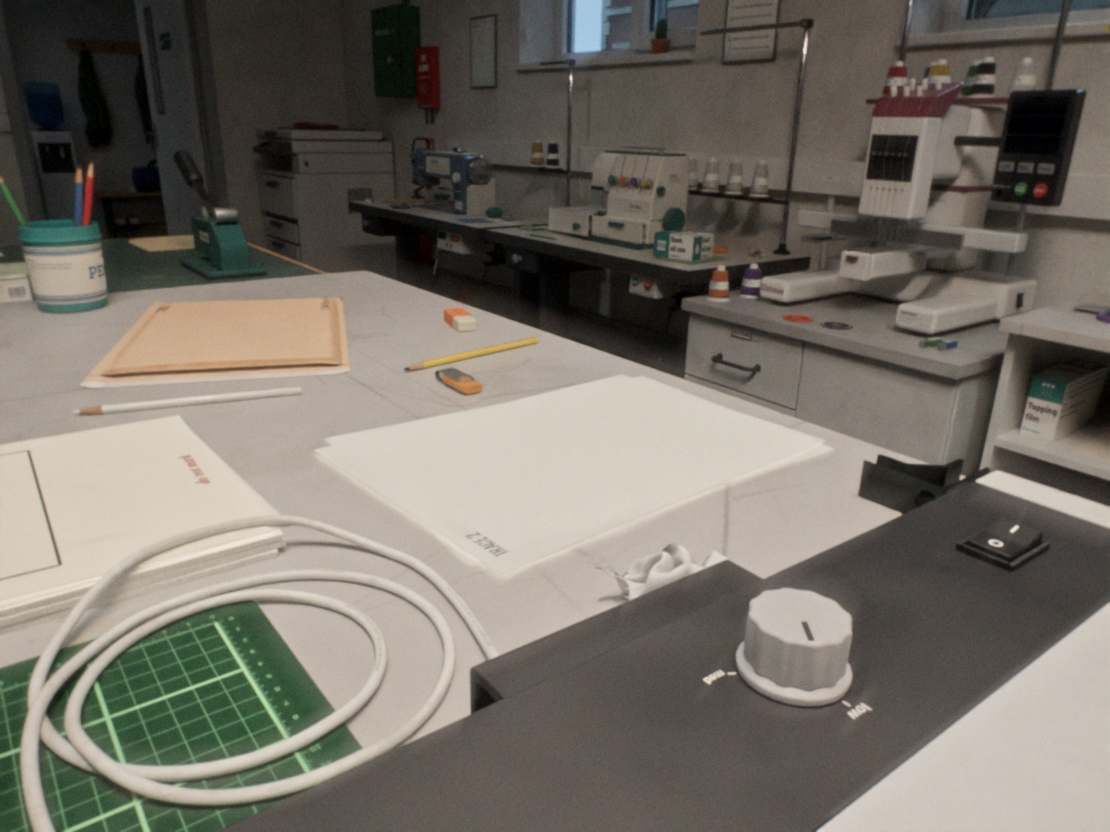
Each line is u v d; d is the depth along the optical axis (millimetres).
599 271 3538
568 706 227
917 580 295
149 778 273
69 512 433
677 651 252
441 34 4167
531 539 441
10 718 302
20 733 295
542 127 3658
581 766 206
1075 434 1706
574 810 193
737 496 506
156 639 350
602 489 504
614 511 476
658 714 225
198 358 734
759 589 287
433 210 3665
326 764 284
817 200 2611
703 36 2685
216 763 277
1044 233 2100
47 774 277
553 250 2746
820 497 507
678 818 191
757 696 233
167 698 315
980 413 1772
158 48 5024
